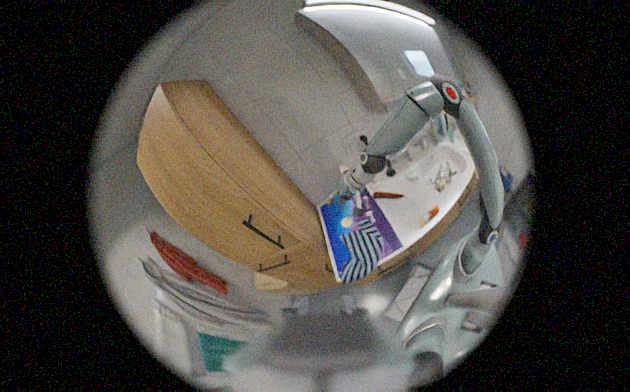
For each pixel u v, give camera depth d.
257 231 0.357
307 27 0.158
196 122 0.225
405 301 0.563
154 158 0.161
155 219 0.394
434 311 0.100
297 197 0.683
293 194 0.655
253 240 0.449
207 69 0.220
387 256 0.445
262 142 0.585
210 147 0.268
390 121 0.202
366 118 0.570
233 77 0.336
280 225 0.417
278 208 0.459
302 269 0.664
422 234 0.398
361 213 0.357
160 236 0.397
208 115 0.286
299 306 0.099
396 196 0.575
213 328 0.278
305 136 0.602
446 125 0.490
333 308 1.020
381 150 0.249
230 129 0.396
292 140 0.605
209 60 0.173
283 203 0.512
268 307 0.973
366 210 0.646
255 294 0.977
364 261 0.469
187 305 0.253
